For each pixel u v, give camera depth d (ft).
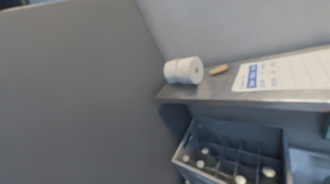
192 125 2.298
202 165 1.692
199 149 2.517
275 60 1.134
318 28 1.012
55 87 1.024
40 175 0.972
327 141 1.551
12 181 0.875
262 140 1.844
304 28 1.050
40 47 0.963
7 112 0.854
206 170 2.008
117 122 1.428
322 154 1.623
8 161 0.861
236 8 1.187
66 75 1.076
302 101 0.745
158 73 1.923
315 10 0.964
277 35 1.158
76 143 1.134
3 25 0.843
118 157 1.438
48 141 0.998
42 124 0.972
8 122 0.858
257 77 1.064
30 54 0.927
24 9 0.910
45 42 0.983
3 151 0.845
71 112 1.104
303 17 1.015
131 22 1.557
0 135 0.836
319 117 1.423
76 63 1.129
